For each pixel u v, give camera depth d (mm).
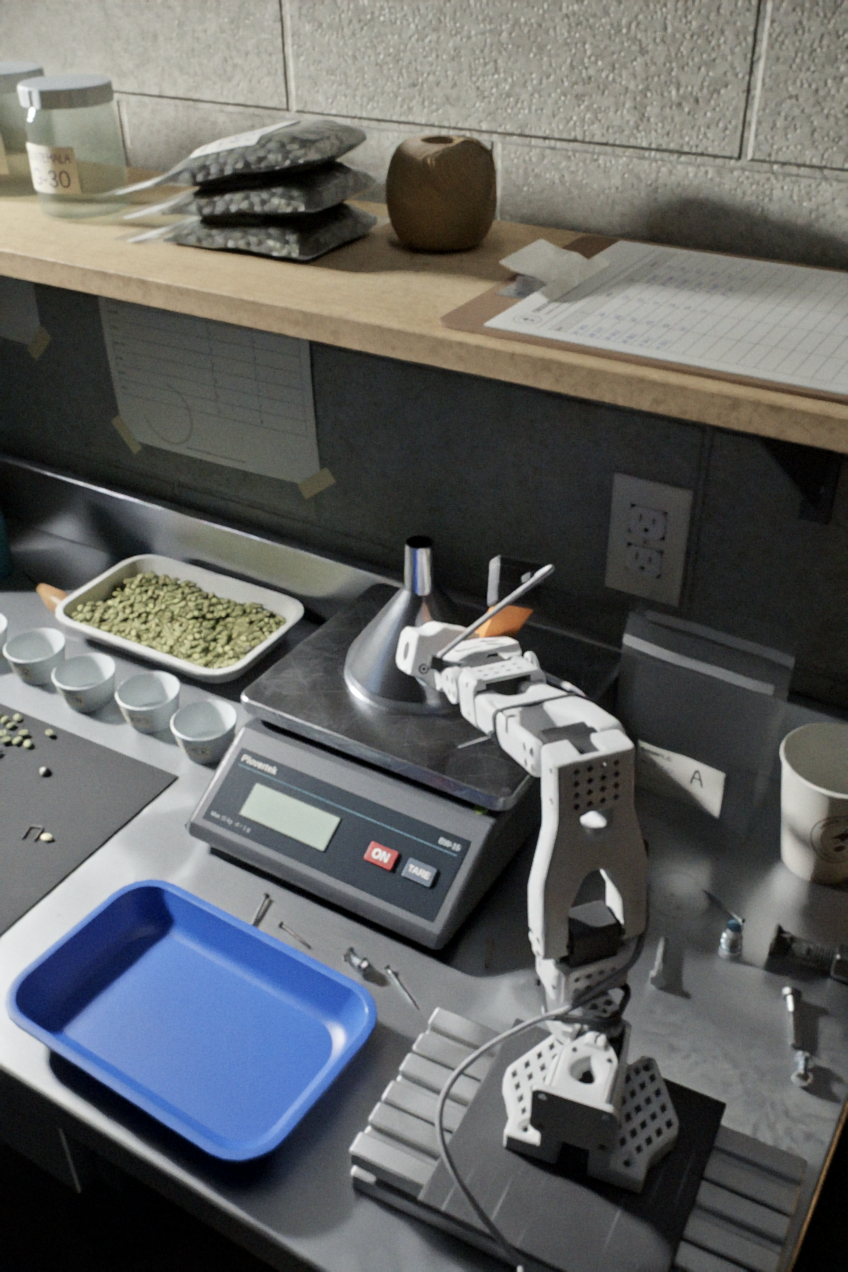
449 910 907
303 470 1230
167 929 936
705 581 1040
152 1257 1310
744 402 659
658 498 1019
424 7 920
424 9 921
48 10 1114
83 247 919
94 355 1314
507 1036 713
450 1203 701
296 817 979
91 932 909
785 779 944
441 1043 801
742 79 825
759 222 866
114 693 1205
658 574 1055
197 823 1005
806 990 884
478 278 841
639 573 1065
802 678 1036
